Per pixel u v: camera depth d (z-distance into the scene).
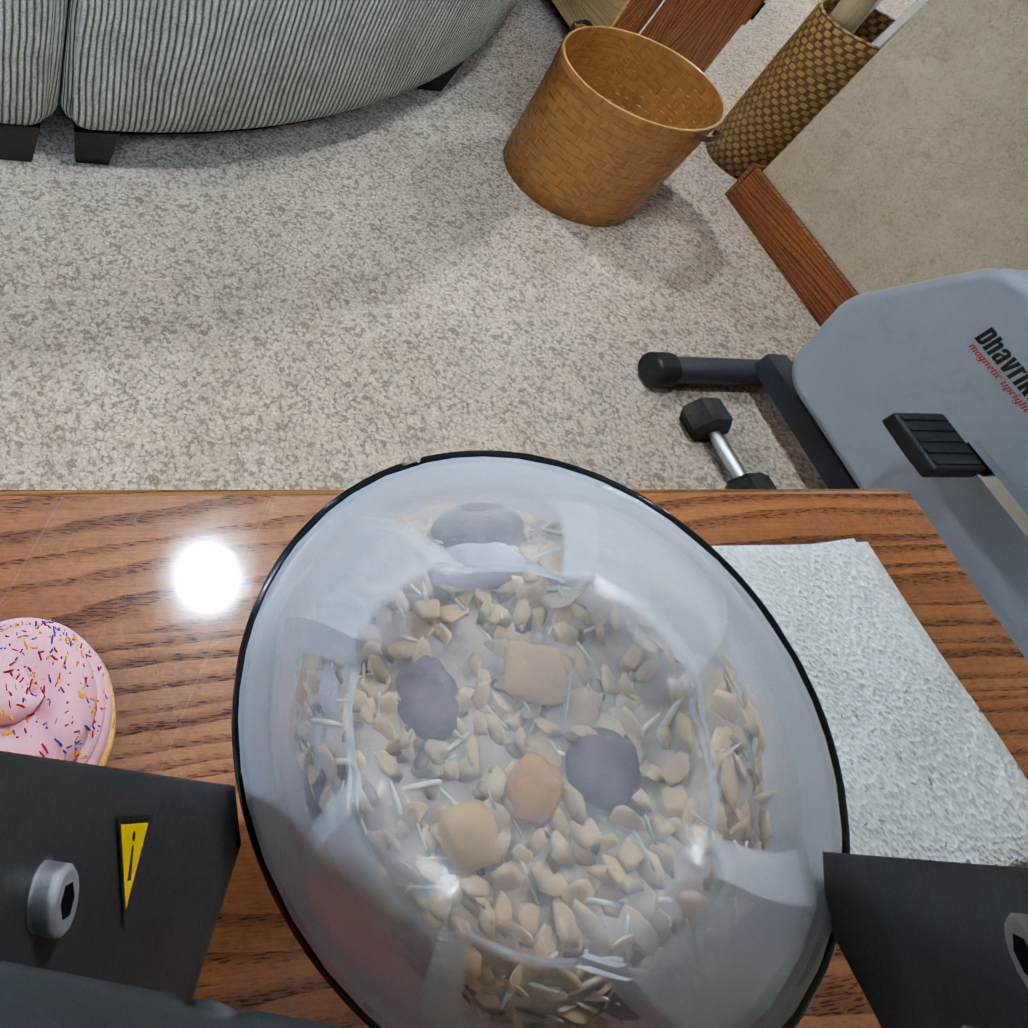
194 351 1.398
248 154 1.771
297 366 1.421
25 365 1.312
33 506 0.340
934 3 1.603
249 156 1.768
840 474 1.392
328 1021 0.252
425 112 2.014
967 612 0.399
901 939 0.096
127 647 0.311
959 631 0.391
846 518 0.423
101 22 1.348
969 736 0.344
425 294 1.600
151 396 1.322
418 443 1.366
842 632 0.366
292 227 1.649
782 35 2.740
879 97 1.696
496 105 2.100
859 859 0.106
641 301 1.715
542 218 1.832
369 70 1.642
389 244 1.674
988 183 1.494
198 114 1.541
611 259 1.786
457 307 1.594
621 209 1.808
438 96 2.073
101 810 0.095
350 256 1.628
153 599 0.325
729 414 1.460
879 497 0.437
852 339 1.351
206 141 1.772
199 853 0.124
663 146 1.657
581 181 1.766
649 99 1.913
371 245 1.661
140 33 1.373
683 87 1.843
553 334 1.599
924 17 1.620
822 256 1.780
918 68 1.624
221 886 0.133
